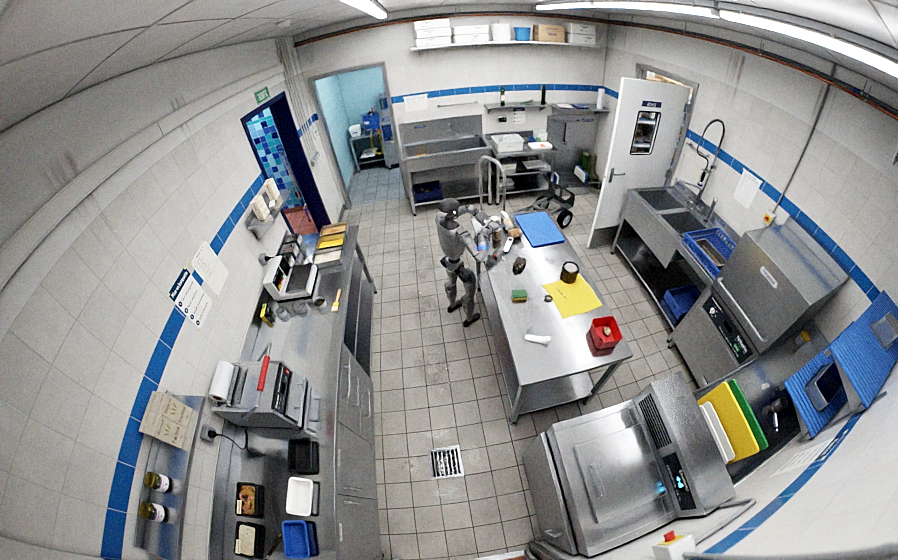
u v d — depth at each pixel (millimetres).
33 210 355
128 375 722
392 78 3253
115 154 702
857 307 856
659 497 873
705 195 2321
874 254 717
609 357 1517
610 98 3496
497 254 2184
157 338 938
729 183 1981
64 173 475
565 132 4049
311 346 1719
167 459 719
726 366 1621
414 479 1852
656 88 2084
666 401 1009
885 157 532
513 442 2011
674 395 1019
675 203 2620
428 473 1883
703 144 2178
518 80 3469
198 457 961
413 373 2504
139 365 795
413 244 3737
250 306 1797
